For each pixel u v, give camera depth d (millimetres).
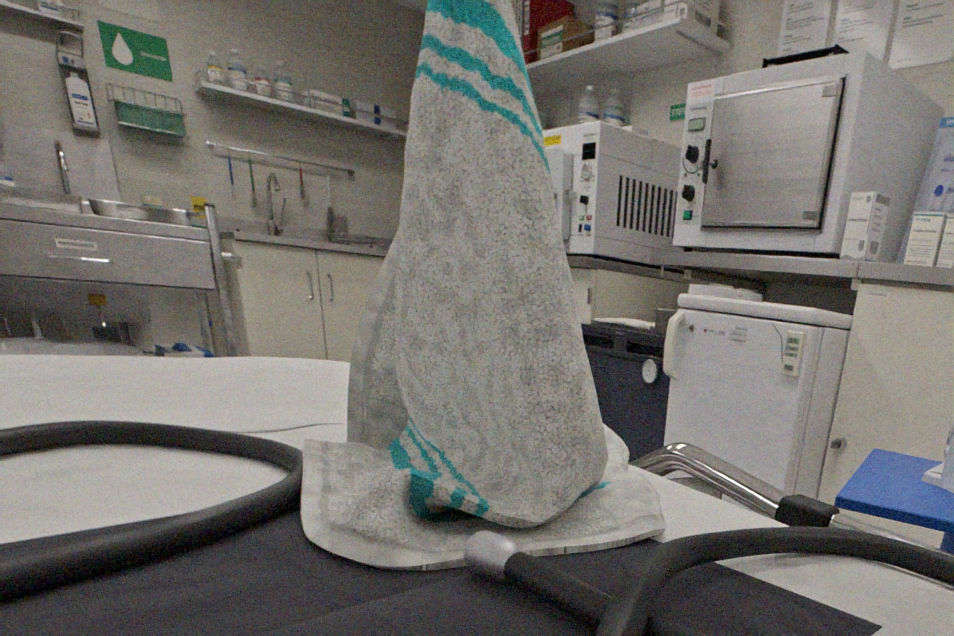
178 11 2539
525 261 261
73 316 2564
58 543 234
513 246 259
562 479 286
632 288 2302
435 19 238
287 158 2986
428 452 364
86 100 2422
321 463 320
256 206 3011
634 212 2210
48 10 2248
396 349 323
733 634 236
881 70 1470
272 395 559
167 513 277
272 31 2774
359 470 338
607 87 2657
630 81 2558
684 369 1829
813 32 1962
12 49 2271
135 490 299
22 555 194
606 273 2204
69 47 2371
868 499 602
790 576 298
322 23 2884
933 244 1466
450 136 254
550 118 2968
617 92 2532
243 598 214
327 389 613
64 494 283
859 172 1564
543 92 2907
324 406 537
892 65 1822
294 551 254
